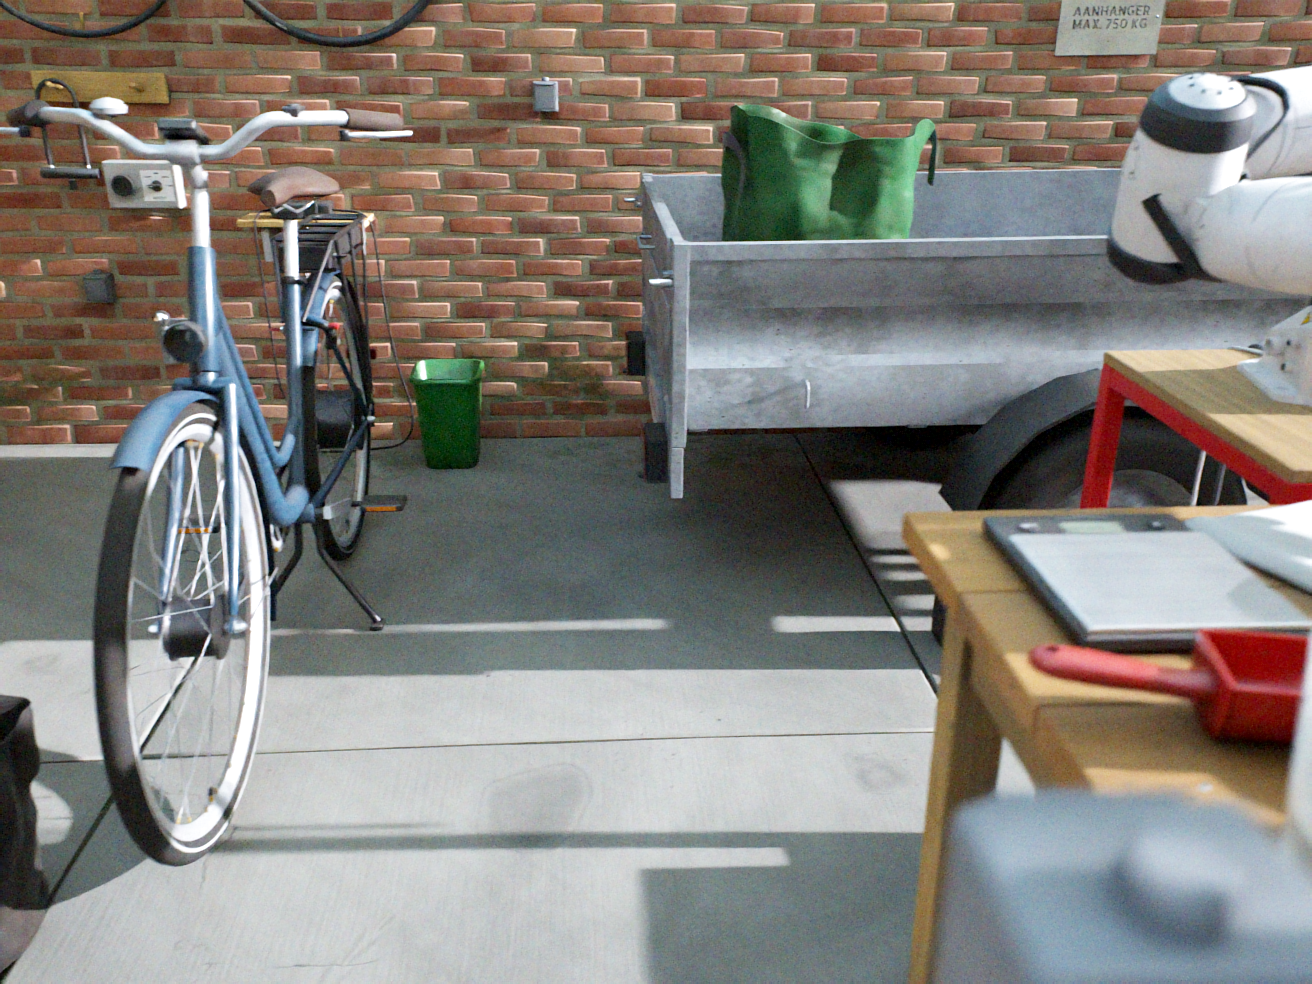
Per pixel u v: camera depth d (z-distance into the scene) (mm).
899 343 2379
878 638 2571
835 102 3473
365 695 2352
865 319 2356
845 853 1910
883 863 1889
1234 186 1144
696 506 3268
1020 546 956
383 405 3747
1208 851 243
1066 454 2277
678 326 2309
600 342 3707
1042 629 871
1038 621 882
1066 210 3349
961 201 3322
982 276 2324
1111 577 903
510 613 2674
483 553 2976
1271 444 1276
